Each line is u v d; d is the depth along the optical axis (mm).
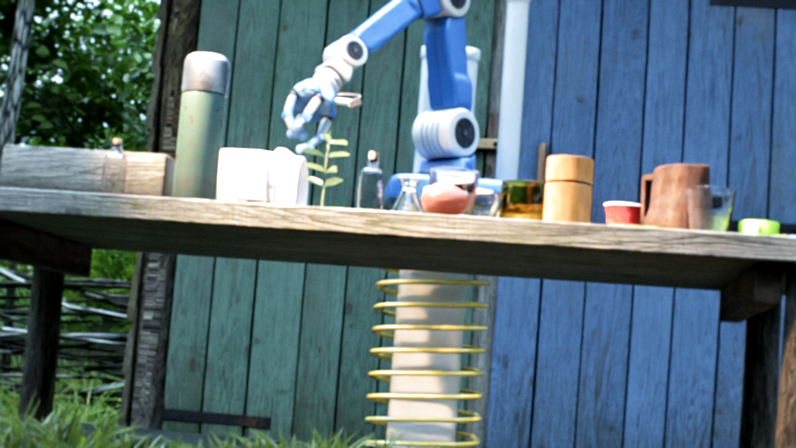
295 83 4480
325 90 2952
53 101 27493
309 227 2342
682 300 4242
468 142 3259
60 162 2531
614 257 2386
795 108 4255
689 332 4229
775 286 2264
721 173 4266
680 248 2256
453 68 3255
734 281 2598
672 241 2259
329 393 4359
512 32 3411
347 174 4426
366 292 4378
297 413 4366
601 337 4264
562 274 2804
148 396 4466
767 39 4290
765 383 2800
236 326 4422
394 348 3307
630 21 4354
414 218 2320
